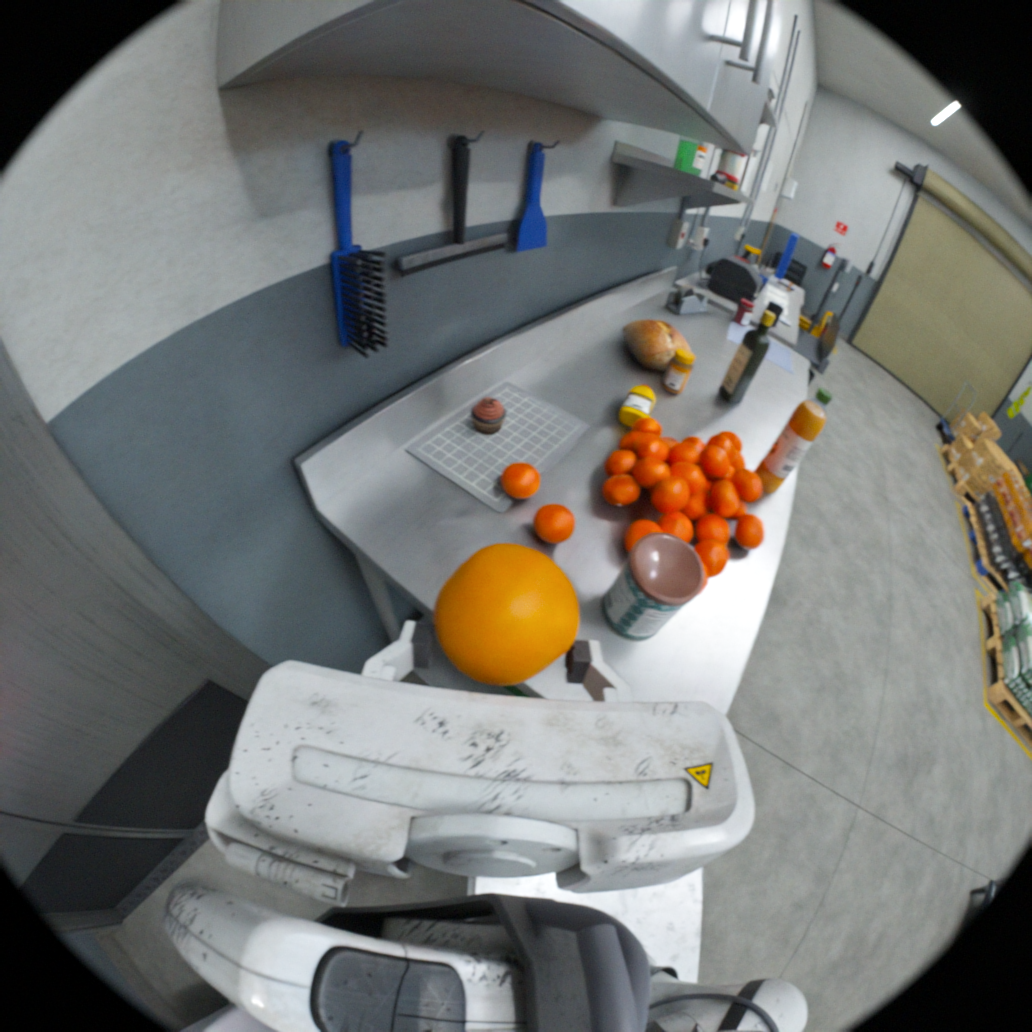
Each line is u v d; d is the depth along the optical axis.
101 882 0.410
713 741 0.135
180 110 0.144
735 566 0.625
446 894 0.877
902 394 3.975
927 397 4.052
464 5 0.091
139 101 0.103
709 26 0.147
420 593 0.545
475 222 0.561
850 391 3.376
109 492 0.316
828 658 1.461
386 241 0.461
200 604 0.523
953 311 2.961
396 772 0.118
